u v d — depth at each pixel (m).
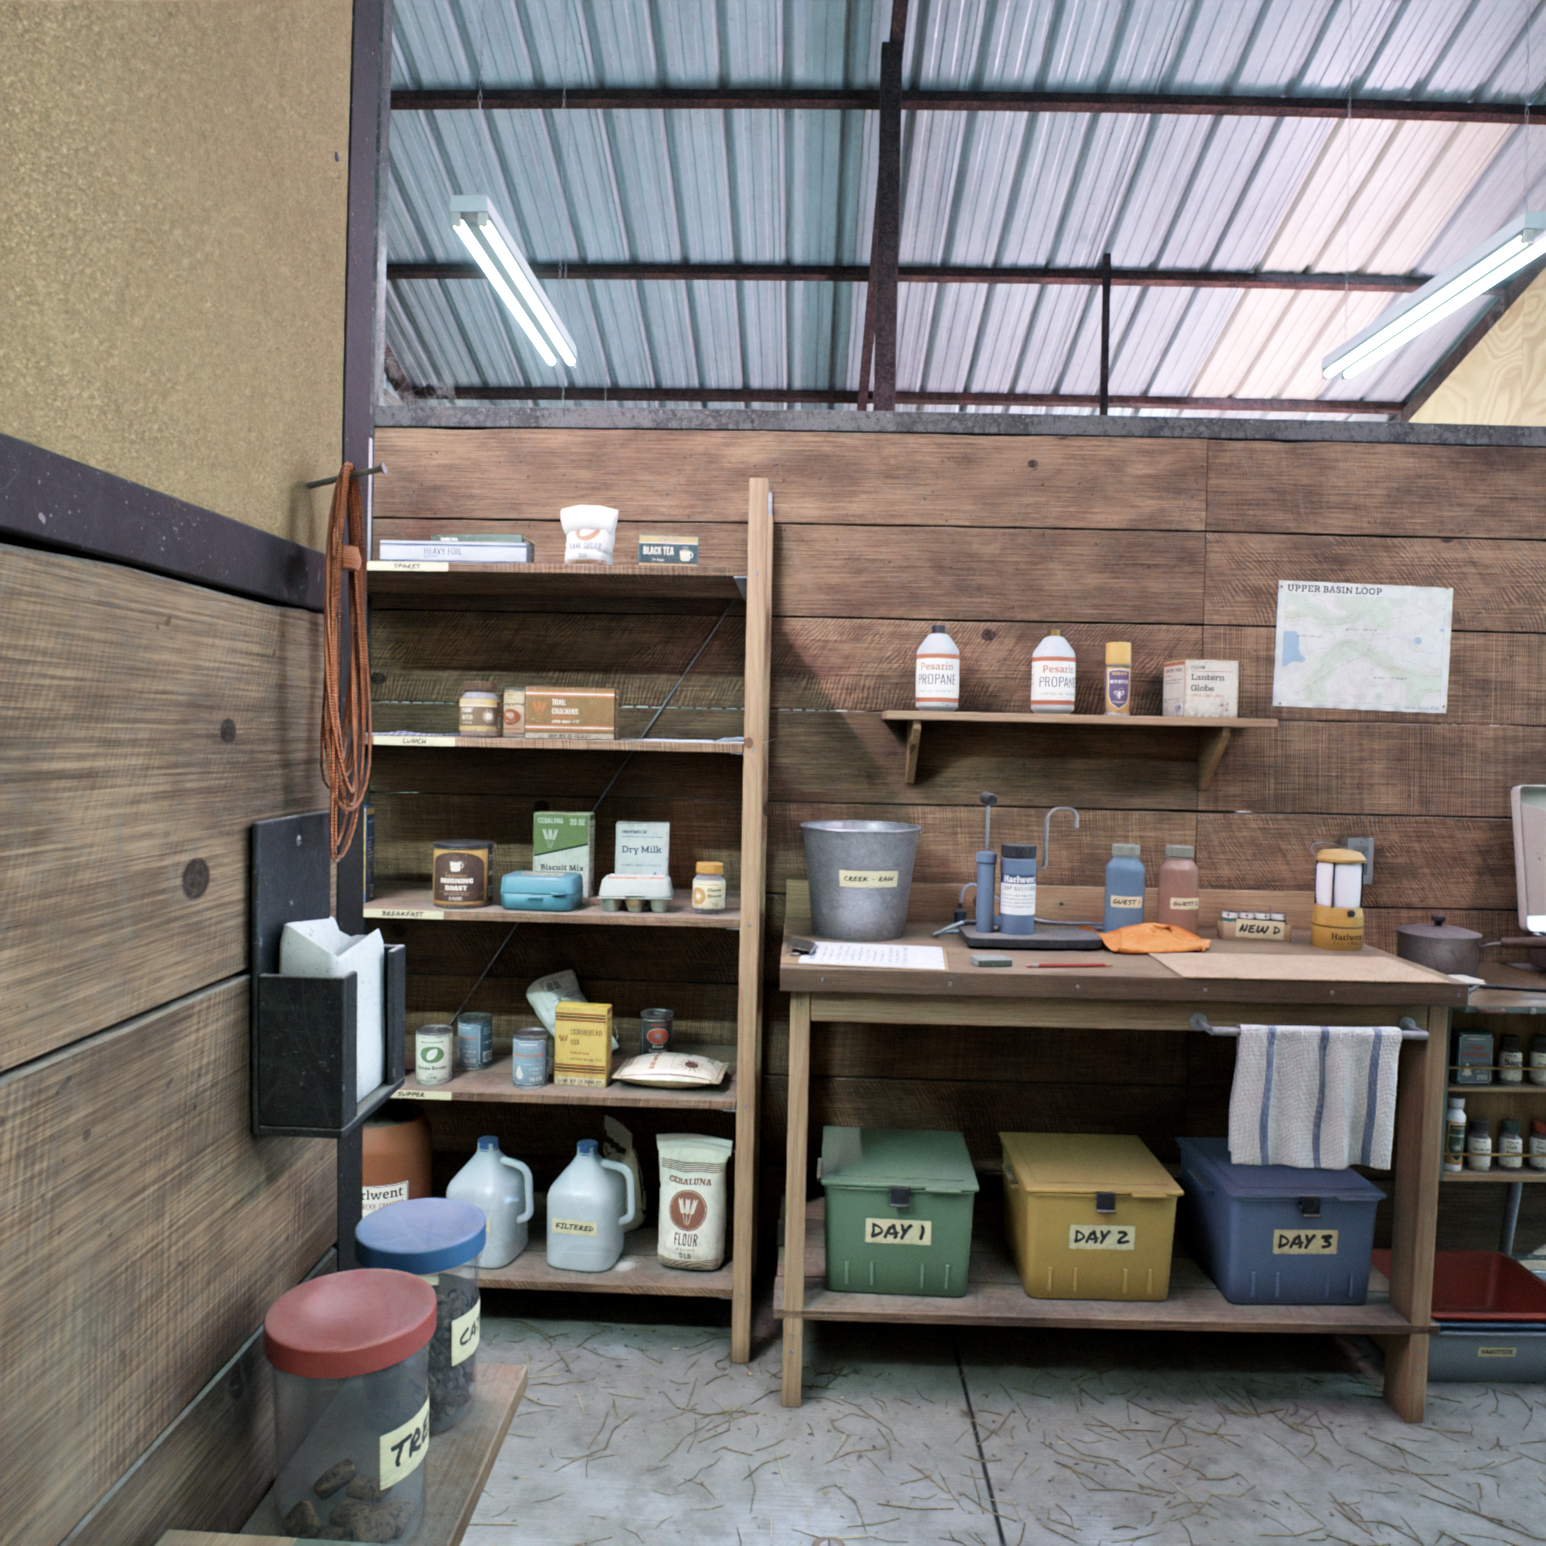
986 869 2.376
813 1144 2.727
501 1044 2.676
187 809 0.748
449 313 7.068
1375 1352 2.389
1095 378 7.496
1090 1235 2.202
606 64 5.289
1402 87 5.243
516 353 7.476
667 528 2.694
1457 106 5.290
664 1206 2.407
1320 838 2.668
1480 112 5.278
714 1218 2.387
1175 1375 2.298
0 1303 0.569
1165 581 2.660
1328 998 2.083
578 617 2.706
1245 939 2.485
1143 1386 2.258
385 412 2.702
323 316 0.935
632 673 2.706
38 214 0.581
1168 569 2.659
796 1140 2.151
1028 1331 2.467
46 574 0.600
